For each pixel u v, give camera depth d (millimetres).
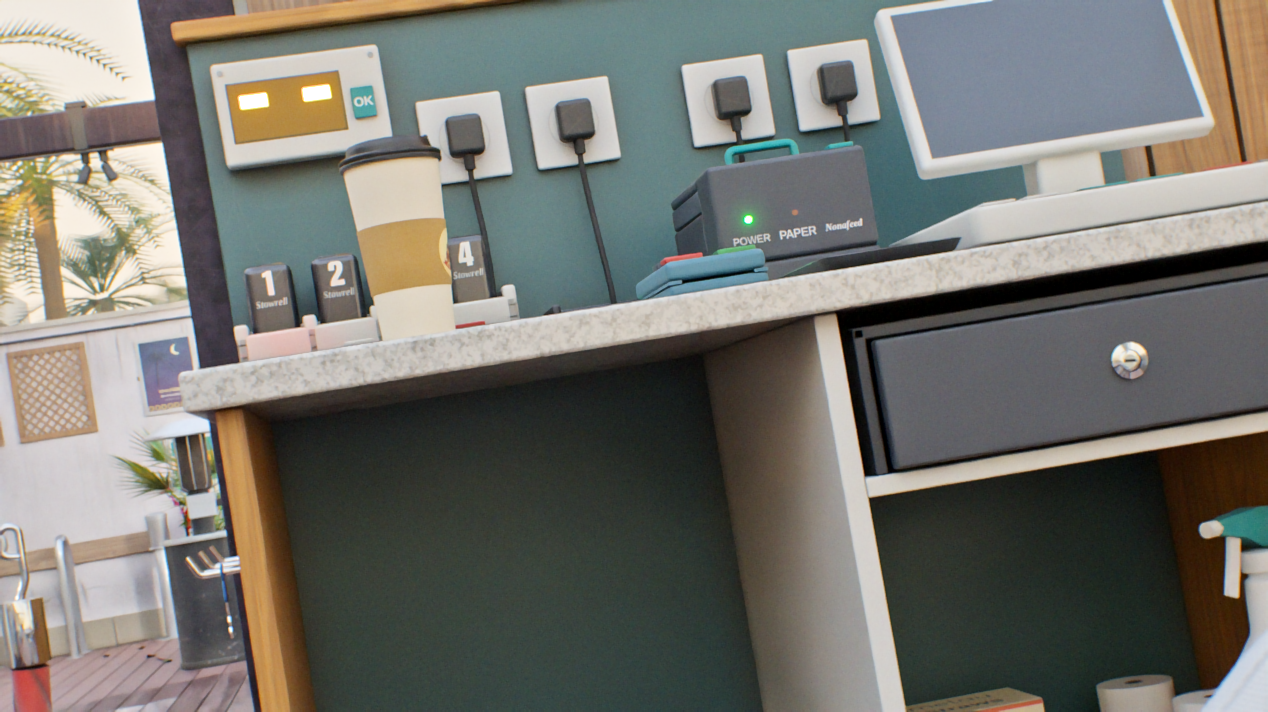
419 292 1539
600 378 1935
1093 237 1487
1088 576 1991
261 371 1397
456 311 1809
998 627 1976
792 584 1705
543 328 1426
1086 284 1789
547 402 1926
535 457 1921
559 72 1946
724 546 1942
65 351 13171
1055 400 1485
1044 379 1484
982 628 1974
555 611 1916
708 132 1953
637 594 1928
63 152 10004
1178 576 2004
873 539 1472
